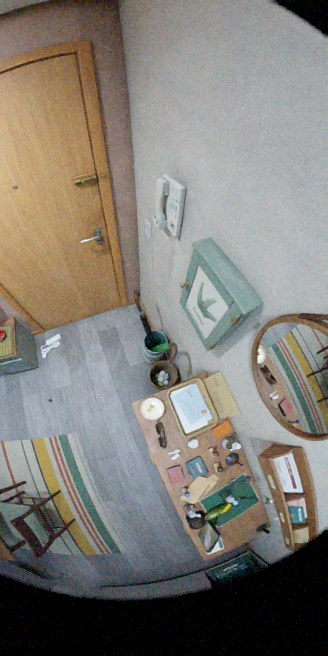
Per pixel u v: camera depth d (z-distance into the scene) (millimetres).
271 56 93
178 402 810
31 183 856
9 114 542
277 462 316
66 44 344
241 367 582
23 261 1215
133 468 1131
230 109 275
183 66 291
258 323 459
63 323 1973
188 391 835
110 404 1504
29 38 258
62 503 881
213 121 343
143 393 1544
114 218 1199
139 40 323
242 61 153
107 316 2037
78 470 1121
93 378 1657
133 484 1031
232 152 346
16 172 778
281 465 296
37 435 1318
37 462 1143
